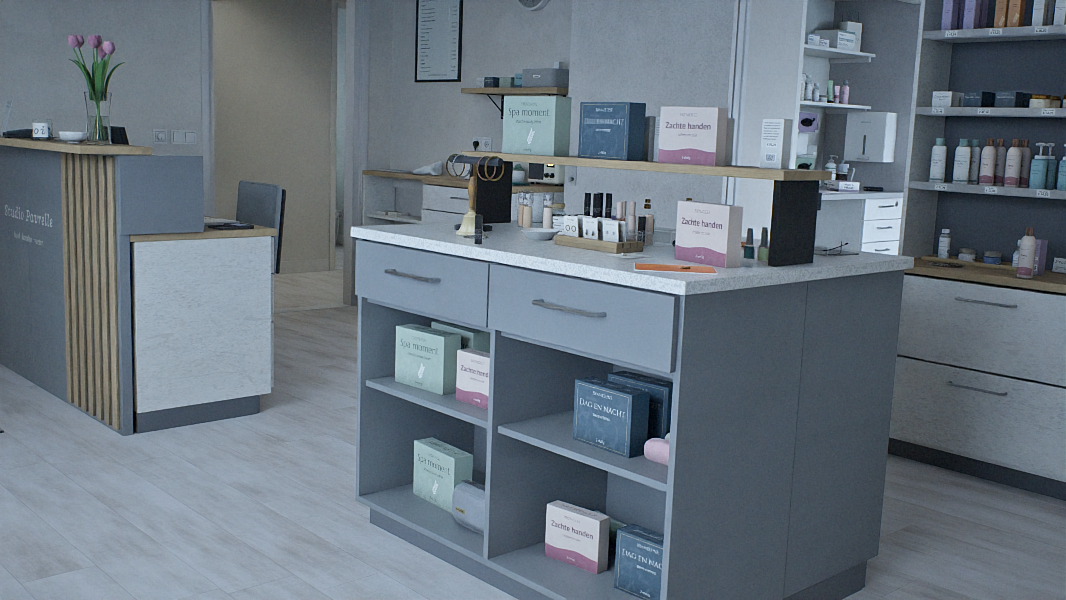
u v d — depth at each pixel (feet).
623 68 17.418
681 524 7.510
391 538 10.197
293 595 8.891
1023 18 12.456
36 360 15.334
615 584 8.497
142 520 10.415
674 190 17.015
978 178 13.555
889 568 9.925
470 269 8.756
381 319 10.284
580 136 9.484
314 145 27.726
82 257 13.601
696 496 7.584
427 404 9.552
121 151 12.536
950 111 12.941
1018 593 9.475
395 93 22.892
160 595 8.798
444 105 21.678
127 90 19.182
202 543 9.907
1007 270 12.776
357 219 22.936
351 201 22.811
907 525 11.063
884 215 21.187
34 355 15.384
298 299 23.724
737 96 16.445
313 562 9.573
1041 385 11.902
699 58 16.506
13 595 8.698
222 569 9.352
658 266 7.801
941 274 12.664
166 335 13.328
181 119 19.931
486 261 8.795
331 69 27.710
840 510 8.984
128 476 11.670
